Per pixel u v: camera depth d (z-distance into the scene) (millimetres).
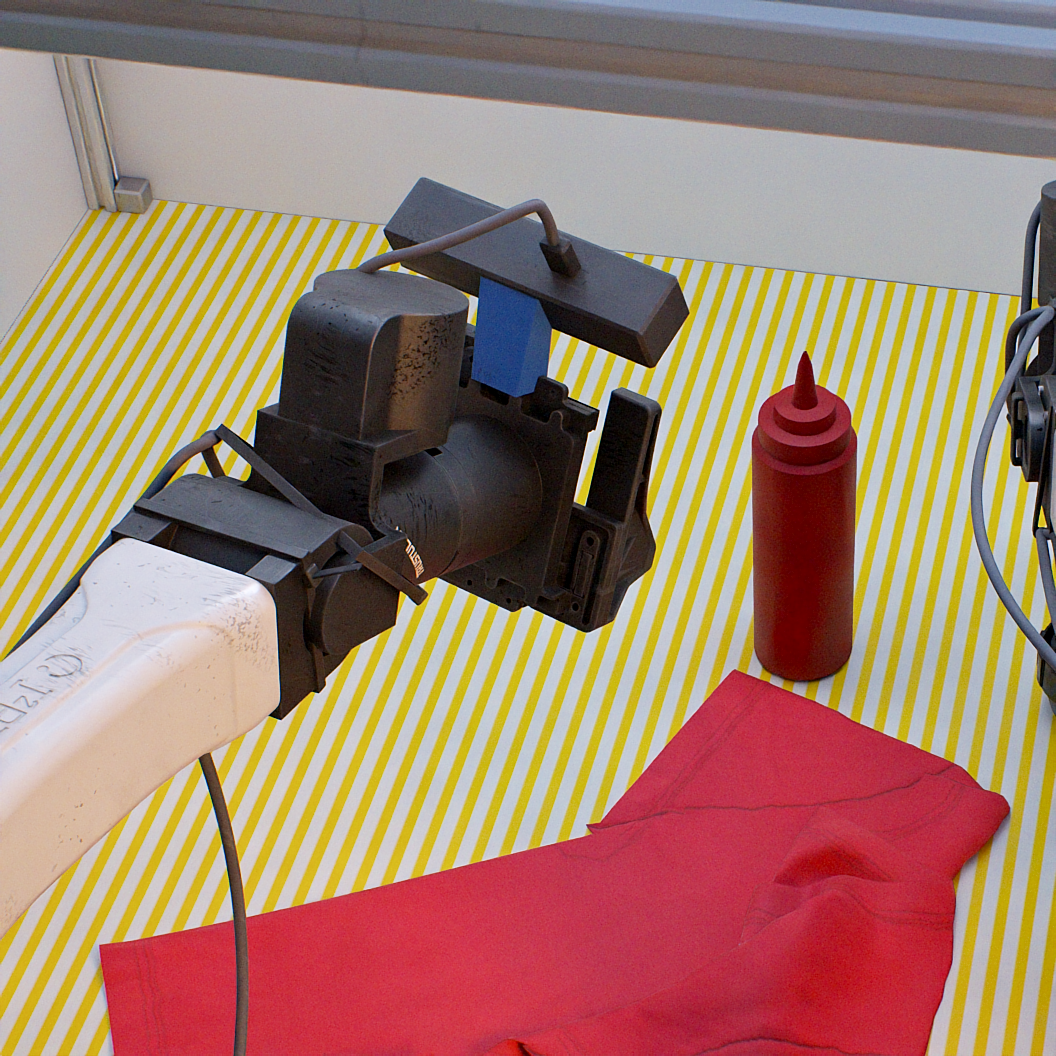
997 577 991
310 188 1695
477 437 1000
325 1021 1231
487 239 998
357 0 401
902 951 1255
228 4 406
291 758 1358
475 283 1004
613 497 1032
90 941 1269
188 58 415
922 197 1610
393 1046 1220
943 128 398
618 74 403
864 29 389
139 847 1313
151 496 909
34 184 1632
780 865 1283
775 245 1657
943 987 1247
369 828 1322
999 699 1390
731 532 1486
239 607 837
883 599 1446
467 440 994
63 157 1669
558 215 1673
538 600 1035
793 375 1591
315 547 865
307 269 1670
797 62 394
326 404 905
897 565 1466
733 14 392
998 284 1646
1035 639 964
